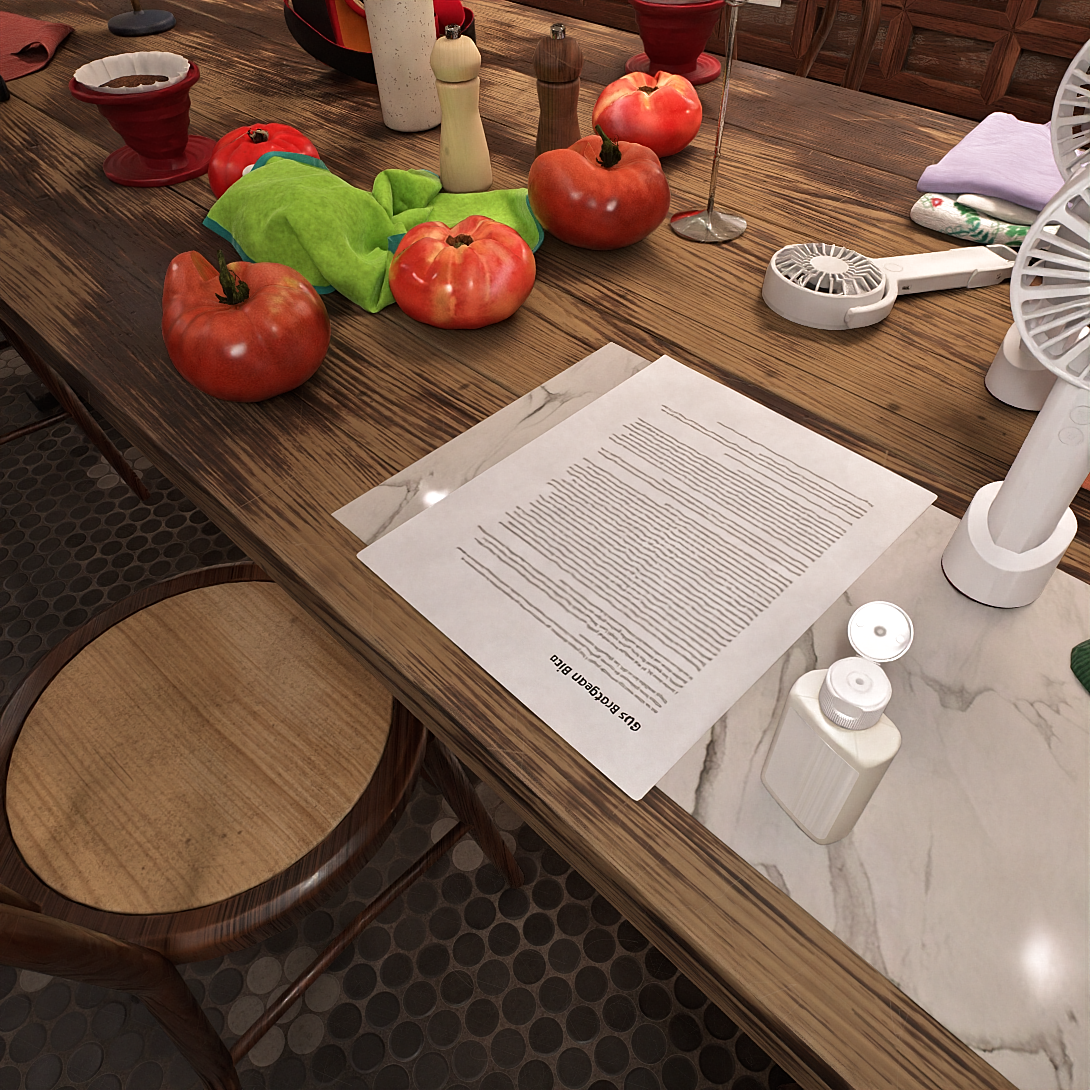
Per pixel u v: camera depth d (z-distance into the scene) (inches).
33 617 56.26
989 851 13.78
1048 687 15.95
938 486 19.95
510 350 24.33
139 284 27.43
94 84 32.44
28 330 26.46
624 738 15.35
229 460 21.14
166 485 65.23
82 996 39.93
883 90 109.40
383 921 42.05
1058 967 12.54
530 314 25.67
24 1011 39.53
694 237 28.59
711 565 18.26
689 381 22.98
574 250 28.44
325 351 22.23
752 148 34.11
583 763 15.07
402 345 24.61
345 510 19.74
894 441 21.13
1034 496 15.59
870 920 13.06
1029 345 13.84
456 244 24.17
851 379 23.00
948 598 17.51
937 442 21.07
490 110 37.68
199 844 26.48
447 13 43.64
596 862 14.27
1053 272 13.02
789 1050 12.50
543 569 18.28
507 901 42.60
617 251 28.33
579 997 39.45
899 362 23.51
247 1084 37.29
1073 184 12.19
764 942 12.90
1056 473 15.06
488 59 42.66
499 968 40.41
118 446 68.69
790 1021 12.14
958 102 103.84
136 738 29.27
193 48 45.01
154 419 22.38
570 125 29.84
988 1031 11.97
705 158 33.51
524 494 19.96
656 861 13.81
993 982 12.42
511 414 22.16
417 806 46.28
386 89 34.86
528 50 43.60
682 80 32.42
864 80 110.43
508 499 19.85
